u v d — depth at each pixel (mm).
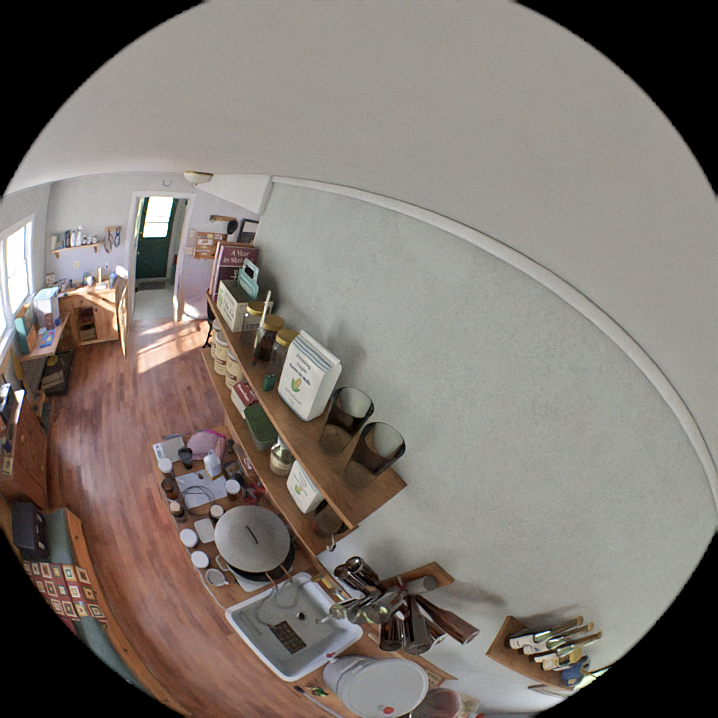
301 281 738
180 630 643
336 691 294
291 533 1110
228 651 684
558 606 251
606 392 257
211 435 1349
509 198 149
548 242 187
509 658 205
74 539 524
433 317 466
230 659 624
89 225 1461
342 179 451
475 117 67
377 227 520
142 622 494
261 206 854
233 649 719
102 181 1237
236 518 784
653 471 172
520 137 64
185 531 770
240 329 789
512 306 359
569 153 50
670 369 132
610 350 247
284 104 110
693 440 102
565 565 274
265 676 593
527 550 346
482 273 385
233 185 1079
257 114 134
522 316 349
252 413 827
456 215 341
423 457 520
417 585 487
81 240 1435
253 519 808
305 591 1009
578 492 285
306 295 728
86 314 1962
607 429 254
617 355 239
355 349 618
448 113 75
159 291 3858
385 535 635
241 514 811
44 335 1085
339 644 675
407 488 560
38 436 733
